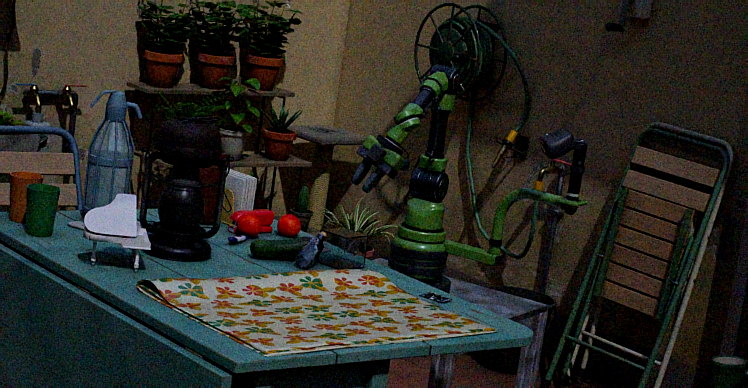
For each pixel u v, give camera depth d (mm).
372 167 7011
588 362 6097
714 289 5650
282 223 4159
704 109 5674
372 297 3703
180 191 3798
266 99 6966
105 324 3432
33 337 3667
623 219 5766
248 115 6930
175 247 3793
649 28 5855
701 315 5694
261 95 6722
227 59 6592
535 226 6295
